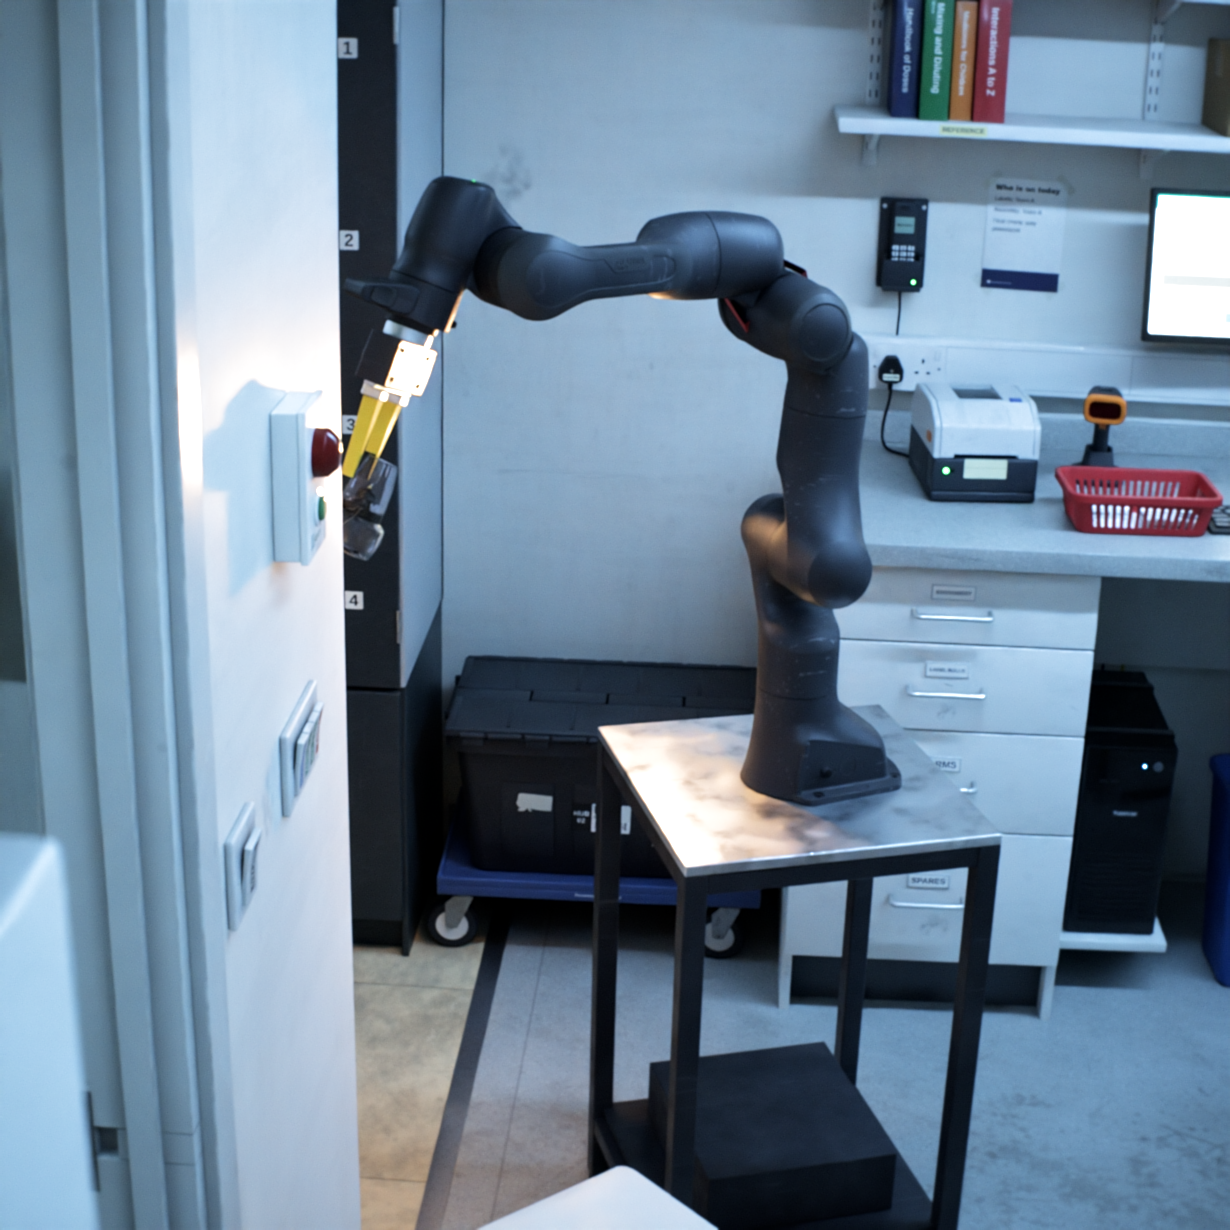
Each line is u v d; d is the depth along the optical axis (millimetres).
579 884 4011
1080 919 3942
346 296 3611
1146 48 3844
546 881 4015
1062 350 4008
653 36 3906
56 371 1517
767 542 2841
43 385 1522
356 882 3998
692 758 3031
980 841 2815
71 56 1426
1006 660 3628
